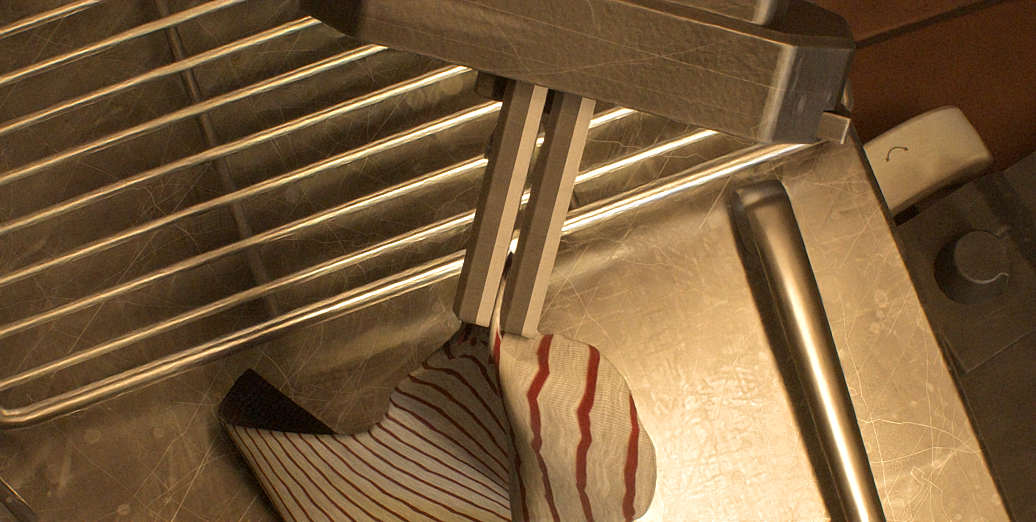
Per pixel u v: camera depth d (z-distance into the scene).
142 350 0.887
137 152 0.907
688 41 0.511
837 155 0.918
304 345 0.890
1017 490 1.582
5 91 0.911
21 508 0.633
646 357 0.894
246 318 0.892
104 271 0.894
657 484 0.882
